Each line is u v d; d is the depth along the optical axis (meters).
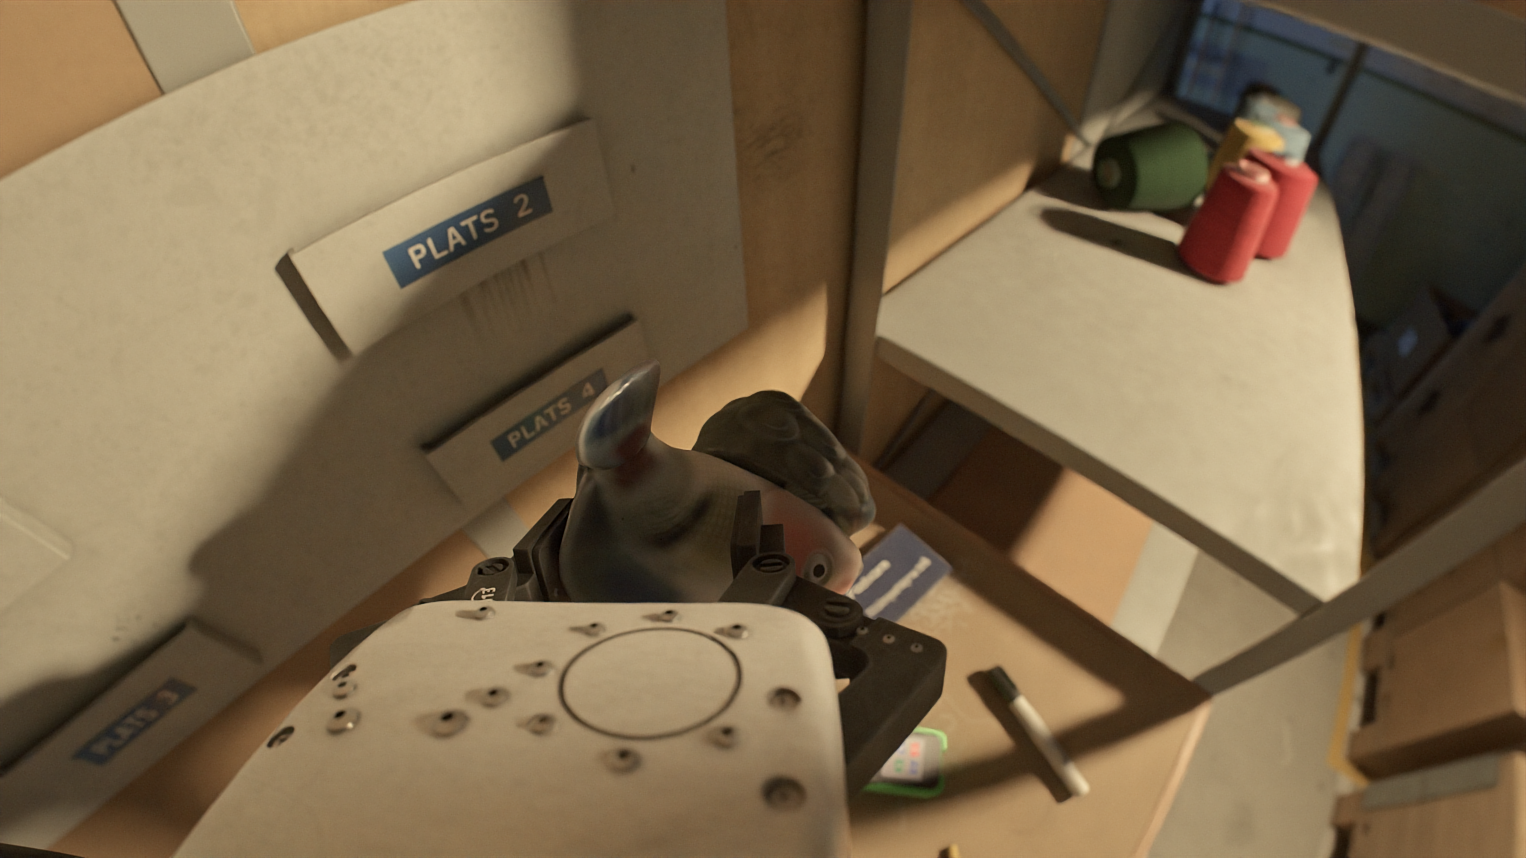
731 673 0.082
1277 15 1.809
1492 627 0.711
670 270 0.372
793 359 0.577
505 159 0.234
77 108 0.101
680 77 0.291
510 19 0.204
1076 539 0.881
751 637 0.093
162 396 0.163
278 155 0.163
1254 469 0.439
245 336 0.185
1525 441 0.844
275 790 0.050
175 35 0.115
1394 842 0.647
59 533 0.139
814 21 0.346
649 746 0.065
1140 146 0.712
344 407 0.239
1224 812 0.949
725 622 0.098
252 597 0.233
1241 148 0.777
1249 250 0.607
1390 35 0.156
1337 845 0.815
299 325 0.203
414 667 0.080
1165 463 0.452
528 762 0.060
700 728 0.069
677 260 0.372
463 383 0.291
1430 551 0.248
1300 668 1.162
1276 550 0.377
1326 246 0.777
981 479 0.982
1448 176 1.566
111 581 0.164
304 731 0.062
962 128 0.592
